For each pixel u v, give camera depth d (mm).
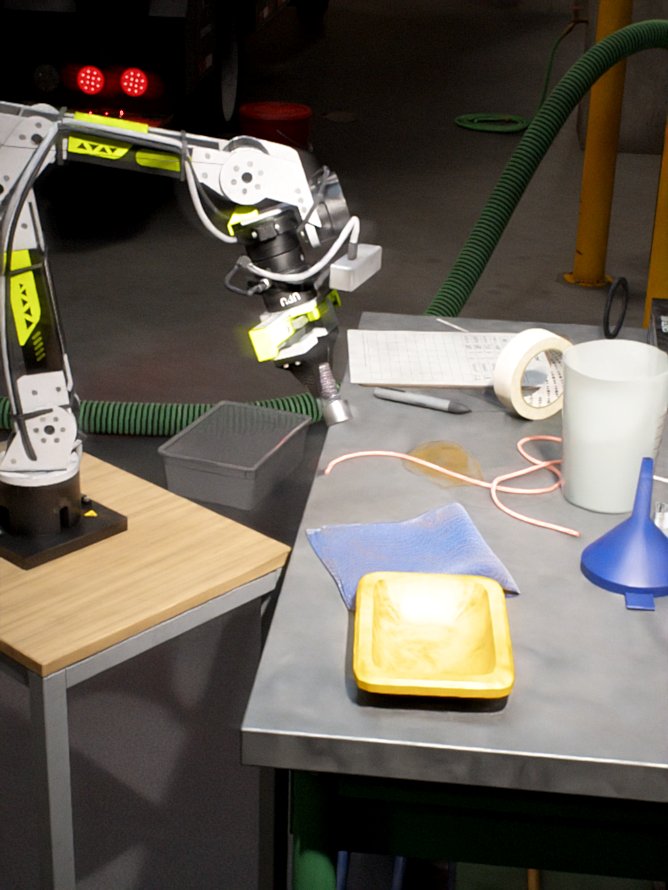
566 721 1285
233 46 7508
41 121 1464
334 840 1371
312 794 1340
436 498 1690
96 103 6159
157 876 2447
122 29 6030
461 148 7669
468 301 5316
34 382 1575
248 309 5167
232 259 5721
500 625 1363
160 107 6136
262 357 1511
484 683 1273
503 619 1373
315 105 8641
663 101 7541
